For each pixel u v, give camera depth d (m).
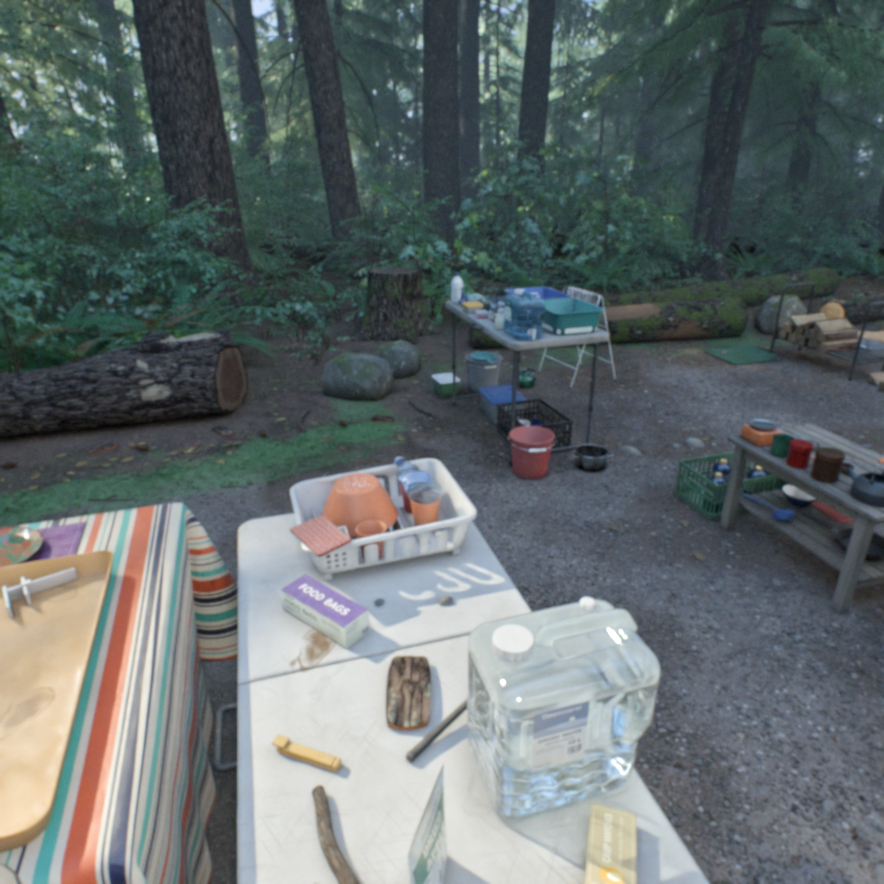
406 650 1.247
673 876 0.848
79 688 0.932
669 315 6.165
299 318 7.281
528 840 0.895
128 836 0.767
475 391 4.921
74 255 5.949
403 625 1.315
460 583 1.444
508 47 19.416
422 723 1.067
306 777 0.991
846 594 2.453
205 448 4.022
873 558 2.547
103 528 1.429
